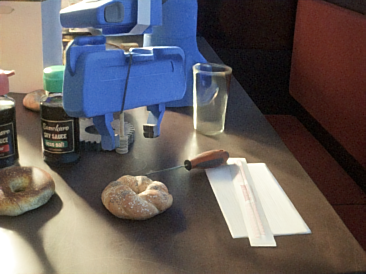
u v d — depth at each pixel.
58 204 0.664
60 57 1.188
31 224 0.614
